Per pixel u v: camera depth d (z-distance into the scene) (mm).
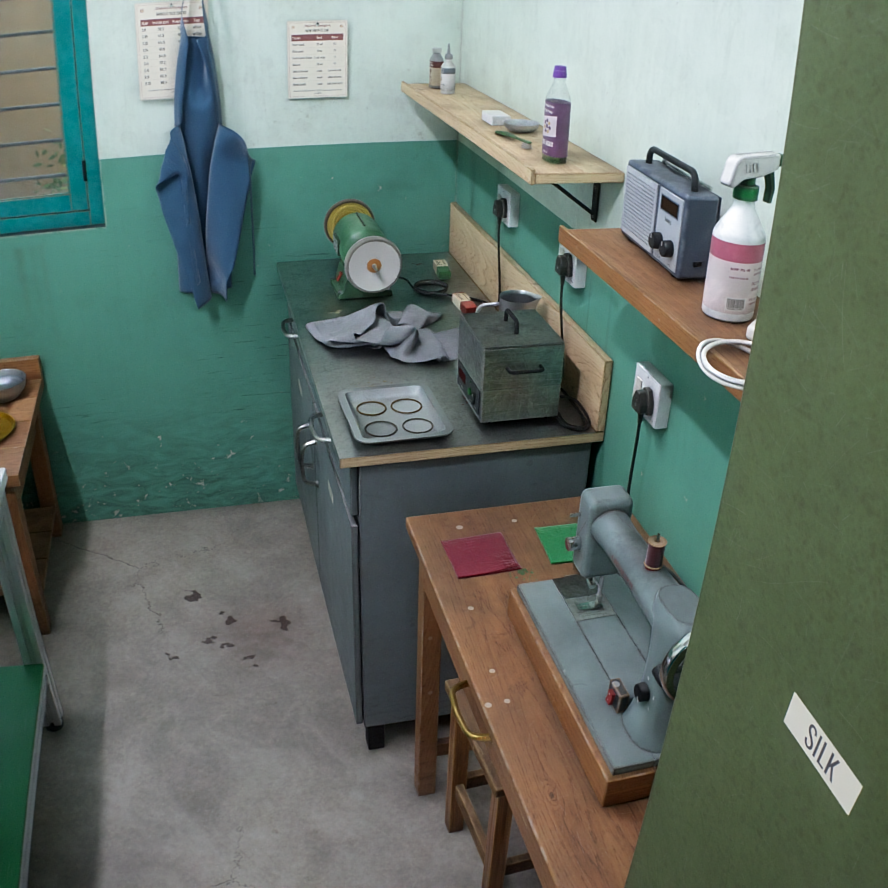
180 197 2577
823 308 562
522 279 2309
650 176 1435
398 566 2026
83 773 2181
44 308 2725
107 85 2458
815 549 596
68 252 2662
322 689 2480
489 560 1717
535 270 2270
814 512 594
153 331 2850
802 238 574
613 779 1209
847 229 528
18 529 2425
